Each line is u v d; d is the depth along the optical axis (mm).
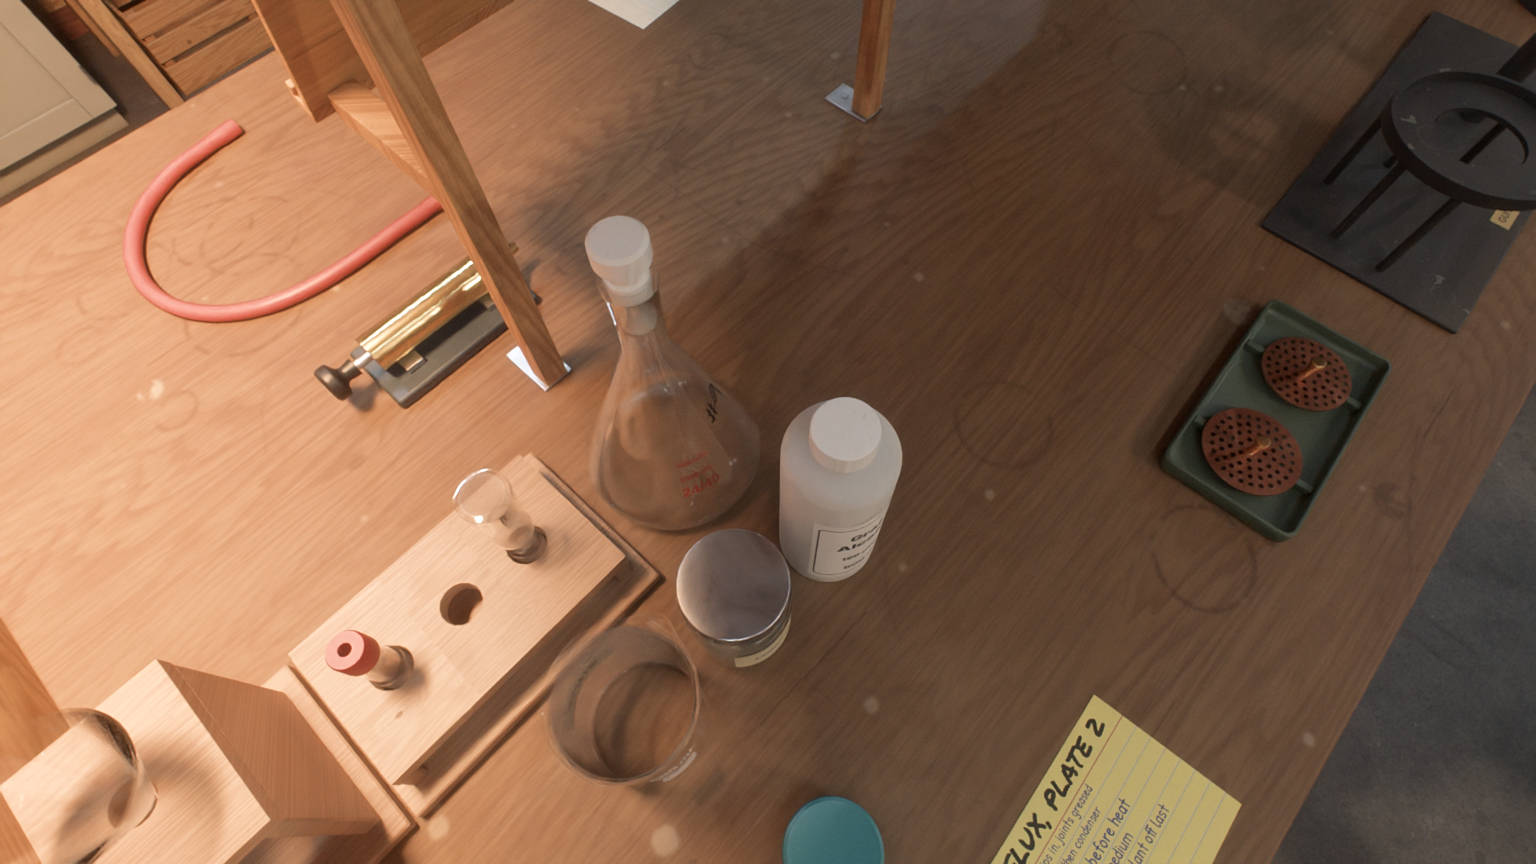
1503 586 1424
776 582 457
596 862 473
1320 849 1238
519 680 511
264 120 764
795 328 647
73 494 587
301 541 568
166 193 722
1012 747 500
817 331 645
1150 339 638
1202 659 523
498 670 482
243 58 2093
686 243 688
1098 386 618
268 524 574
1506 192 580
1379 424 600
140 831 368
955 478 584
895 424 605
